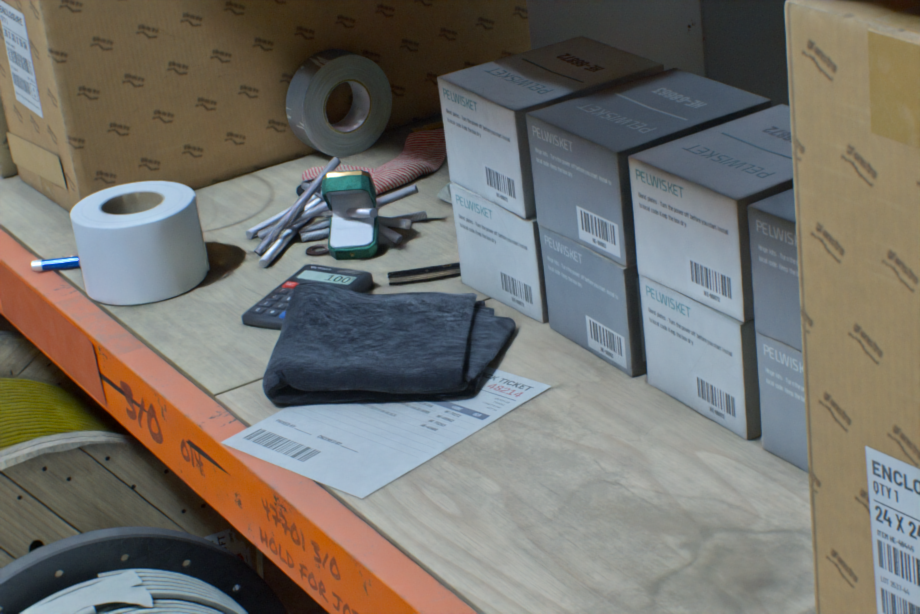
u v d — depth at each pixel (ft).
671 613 5.612
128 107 8.914
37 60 8.809
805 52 4.081
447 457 6.598
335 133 9.331
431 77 9.721
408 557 6.065
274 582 9.509
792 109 4.176
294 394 7.044
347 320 7.425
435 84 9.745
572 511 6.187
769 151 6.465
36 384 10.354
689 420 6.642
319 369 7.006
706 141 6.600
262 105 9.271
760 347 6.239
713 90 7.061
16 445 9.044
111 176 8.970
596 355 7.155
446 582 5.903
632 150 6.653
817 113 4.111
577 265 7.078
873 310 4.161
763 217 5.997
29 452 8.967
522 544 6.042
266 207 8.919
